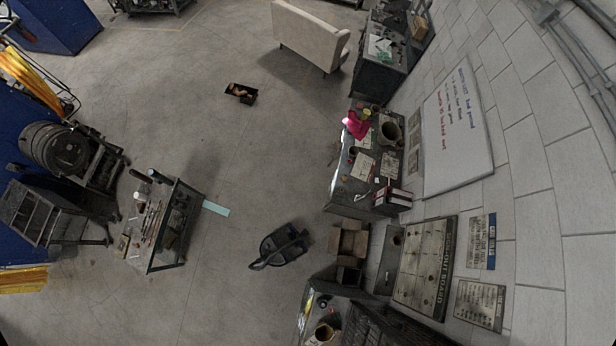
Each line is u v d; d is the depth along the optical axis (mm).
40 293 1592
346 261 2250
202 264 2225
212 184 2590
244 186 2638
